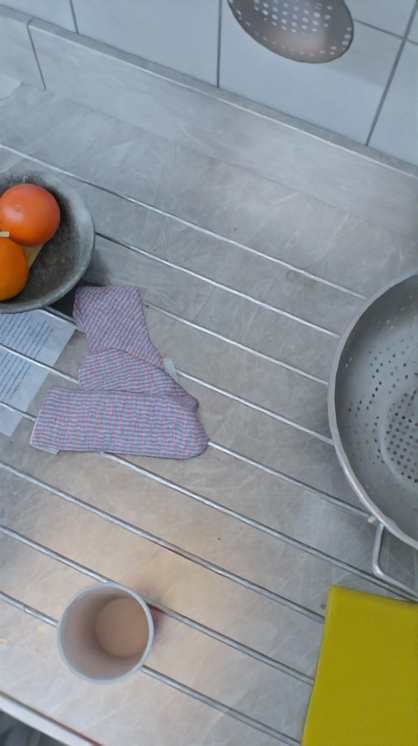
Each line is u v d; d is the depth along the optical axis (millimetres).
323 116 818
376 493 762
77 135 964
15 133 963
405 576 783
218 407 842
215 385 850
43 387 845
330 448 829
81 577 775
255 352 862
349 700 730
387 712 728
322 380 853
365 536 796
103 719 729
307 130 831
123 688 739
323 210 934
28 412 835
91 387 835
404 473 817
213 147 936
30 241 839
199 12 756
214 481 813
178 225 921
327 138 828
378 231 925
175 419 803
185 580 777
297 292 894
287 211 932
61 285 823
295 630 762
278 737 723
